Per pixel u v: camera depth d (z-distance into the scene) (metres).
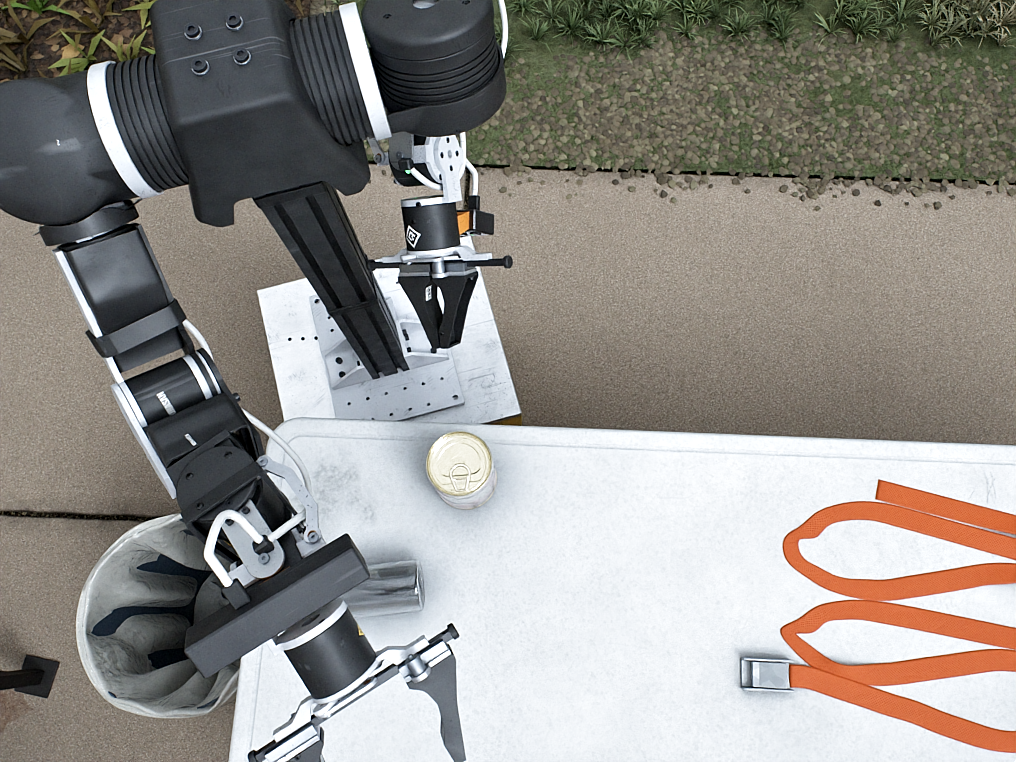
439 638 0.654
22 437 1.794
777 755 0.931
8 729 1.643
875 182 1.920
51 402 1.814
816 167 1.930
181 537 1.426
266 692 0.955
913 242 1.886
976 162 1.931
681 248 1.889
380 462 1.022
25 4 2.067
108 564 1.334
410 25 0.614
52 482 1.768
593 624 0.970
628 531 0.997
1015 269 1.866
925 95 1.978
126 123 0.609
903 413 1.785
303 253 0.875
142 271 0.674
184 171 0.645
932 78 1.989
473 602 0.978
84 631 1.302
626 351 1.828
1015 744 0.930
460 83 0.640
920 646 0.959
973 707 0.942
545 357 1.827
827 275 1.868
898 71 1.996
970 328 1.832
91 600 1.317
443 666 0.647
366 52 0.616
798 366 1.815
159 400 0.710
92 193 0.629
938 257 1.876
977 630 0.962
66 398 1.816
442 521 1.002
